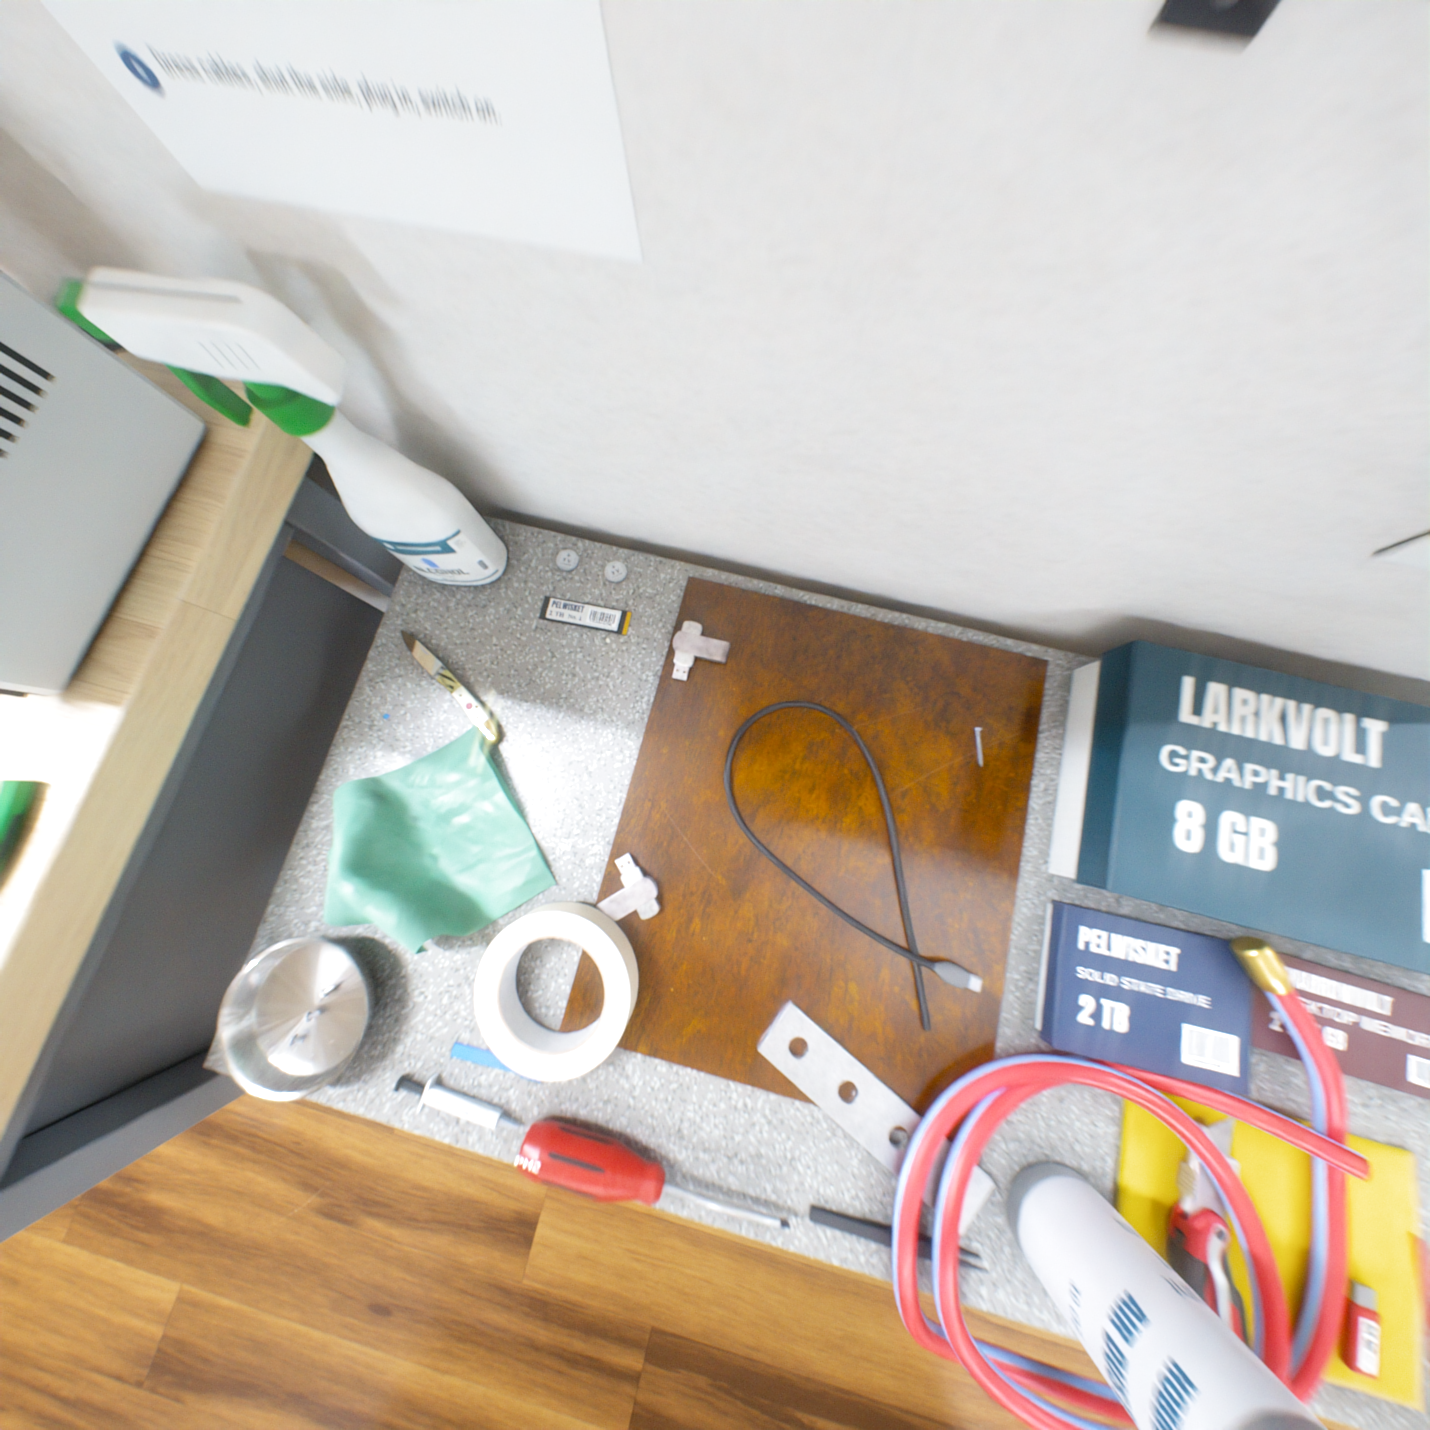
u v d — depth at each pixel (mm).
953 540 324
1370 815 310
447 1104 334
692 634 392
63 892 269
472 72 157
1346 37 113
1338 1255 307
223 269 260
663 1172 321
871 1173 333
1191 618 341
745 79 143
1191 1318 230
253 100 180
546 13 140
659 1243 953
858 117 145
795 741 385
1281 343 173
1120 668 341
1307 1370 296
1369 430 193
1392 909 299
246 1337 933
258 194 214
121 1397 918
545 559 420
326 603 466
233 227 234
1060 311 181
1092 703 365
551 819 379
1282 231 146
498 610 412
